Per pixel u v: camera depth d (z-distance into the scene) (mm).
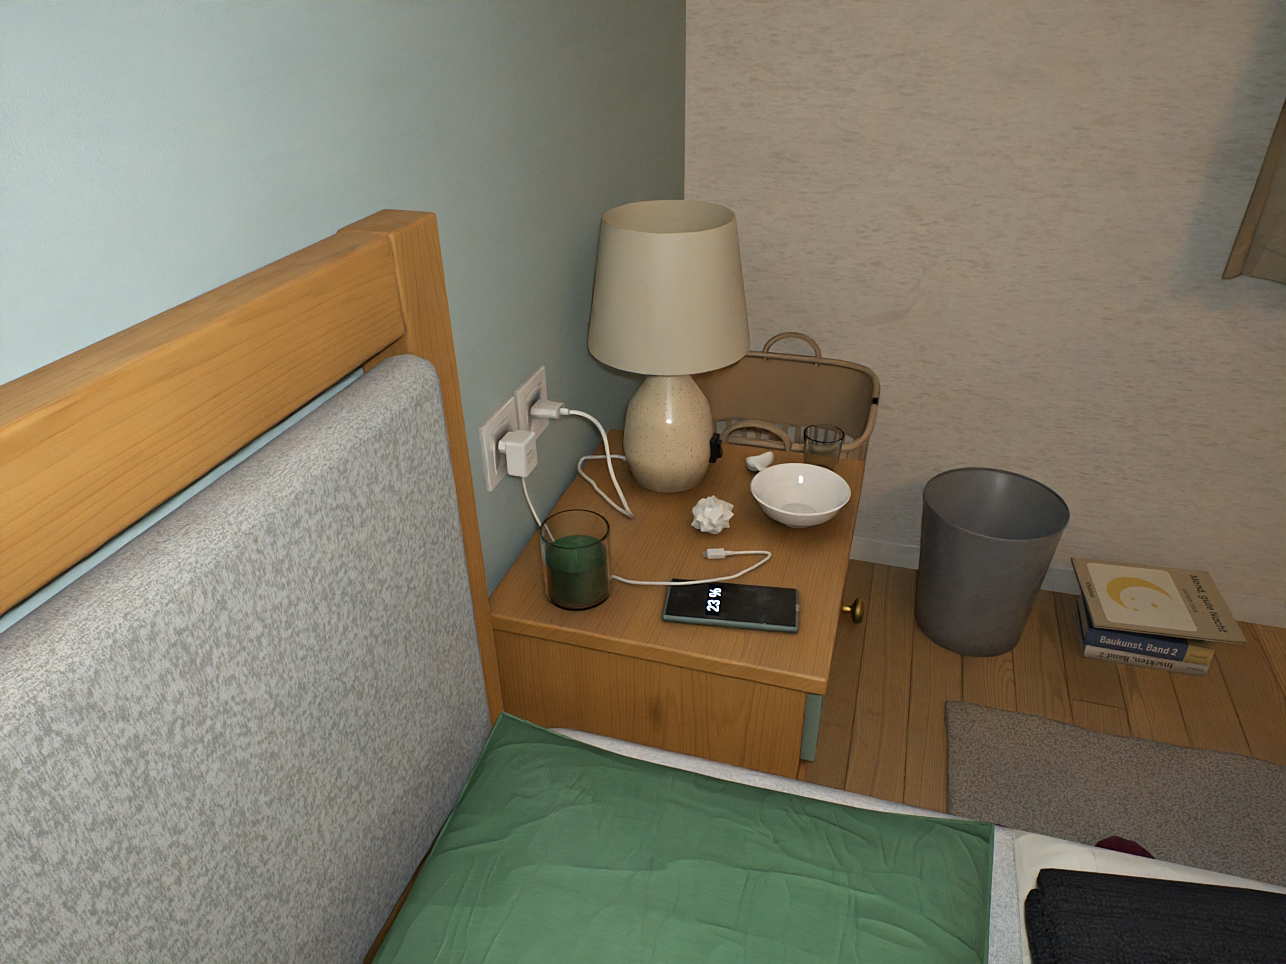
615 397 1455
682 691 976
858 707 1604
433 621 717
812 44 1501
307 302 563
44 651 387
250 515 493
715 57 1557
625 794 683
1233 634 1573
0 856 369
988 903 649
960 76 1460
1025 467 1771
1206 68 1356
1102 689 1633
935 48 1450
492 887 605
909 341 1712
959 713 1572
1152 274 1524
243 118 580
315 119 648
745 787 710
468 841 659
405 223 667
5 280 442
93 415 423
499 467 1029
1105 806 1402
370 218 682
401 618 666
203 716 475
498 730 795
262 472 516
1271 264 1367
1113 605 1648
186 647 455
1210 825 1369
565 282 1169
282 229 631
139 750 435
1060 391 1674
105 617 411
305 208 651
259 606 506
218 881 506
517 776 713
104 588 422
